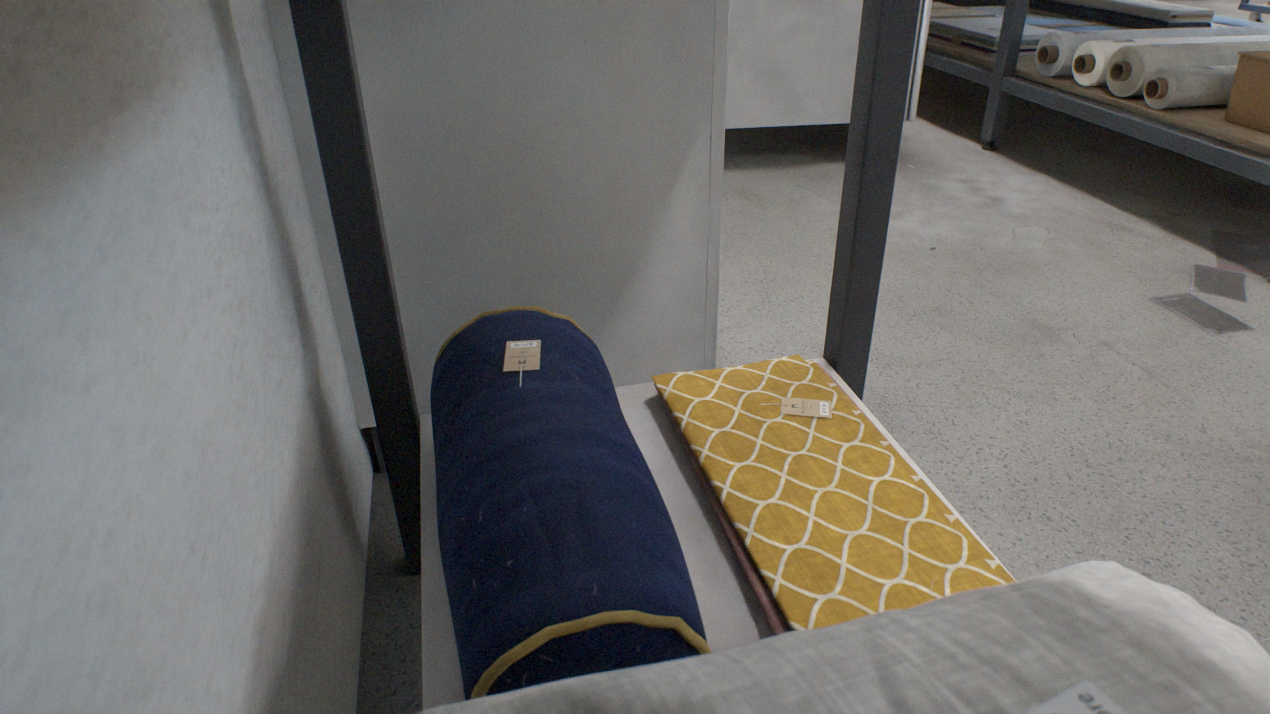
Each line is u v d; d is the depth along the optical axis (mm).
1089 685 295
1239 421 1152
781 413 794
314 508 705
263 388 591
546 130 887
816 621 568
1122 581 397
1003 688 301
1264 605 851
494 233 931
